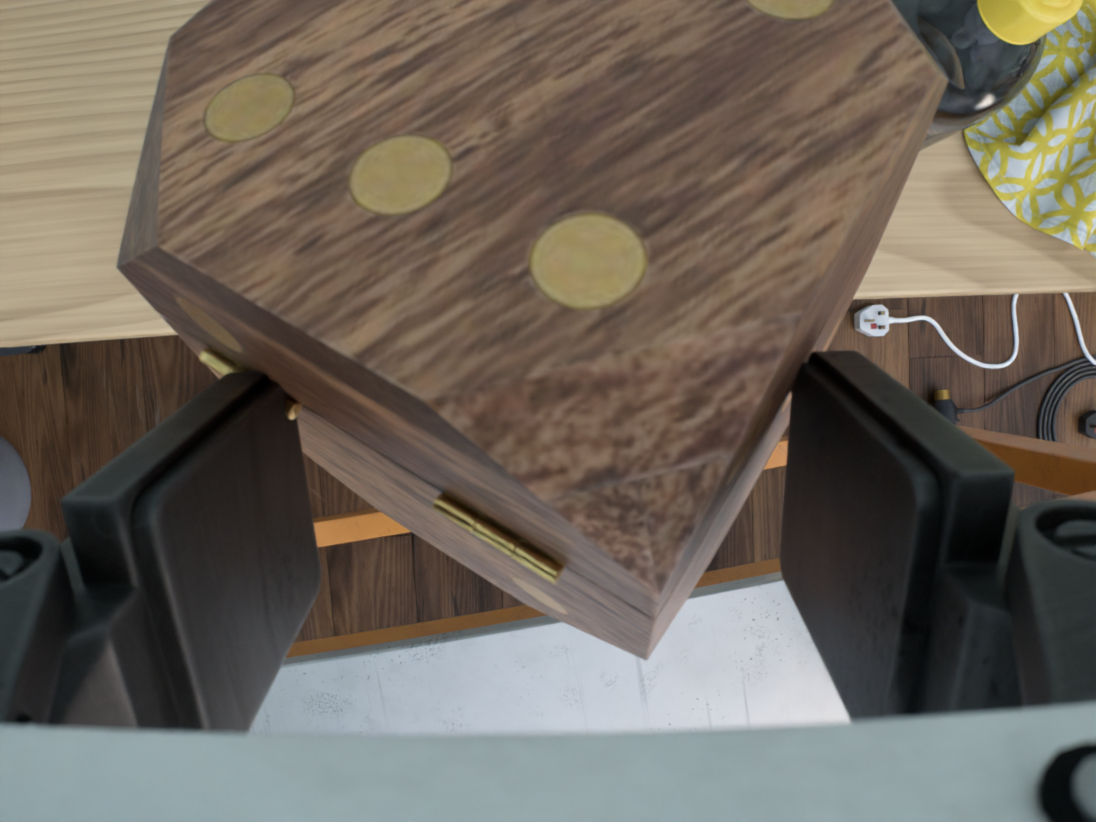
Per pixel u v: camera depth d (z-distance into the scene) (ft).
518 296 0.216
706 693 1.677
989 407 4.177
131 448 0.235
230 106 0.260
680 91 0.244
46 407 3.950
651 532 0.228
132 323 1.198
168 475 0.225
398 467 0.307
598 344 0.208
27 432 3.956
